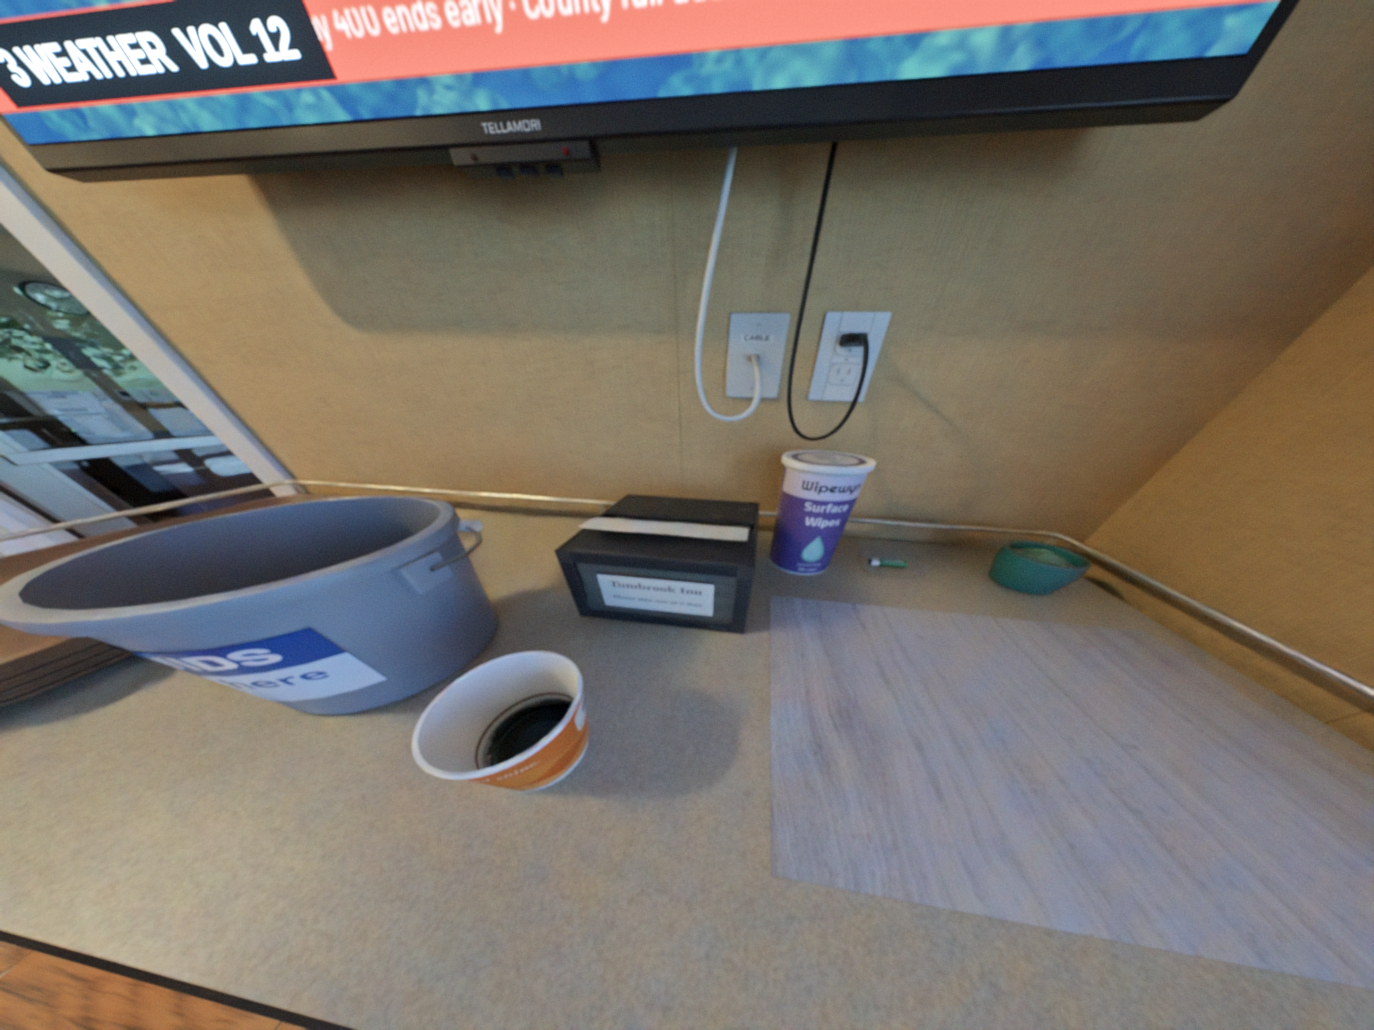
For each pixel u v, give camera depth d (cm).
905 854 17.4
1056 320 33.8
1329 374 30.1
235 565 24.2
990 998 13.4
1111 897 16.1
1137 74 19.4
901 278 33.3
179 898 15.4
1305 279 29.7
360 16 21.8
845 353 37.6
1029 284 32.3
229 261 40.7
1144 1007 13.3
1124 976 14.0
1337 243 28.1
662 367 41.9
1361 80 23.2
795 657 29.9
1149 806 19.7
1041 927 15.2
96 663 25.6
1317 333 31.1
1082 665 29.8
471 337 42.7
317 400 52.0
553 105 23.2
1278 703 26.8
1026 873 16.8
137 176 30.1
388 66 23.0
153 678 26.4
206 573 22.8
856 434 44.1
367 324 43.4
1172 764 21.9
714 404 44.1
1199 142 25.8
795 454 38.2
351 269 39.4
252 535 24.7
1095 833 18.4
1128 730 24.1
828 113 21.8
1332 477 29.2
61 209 39.4
